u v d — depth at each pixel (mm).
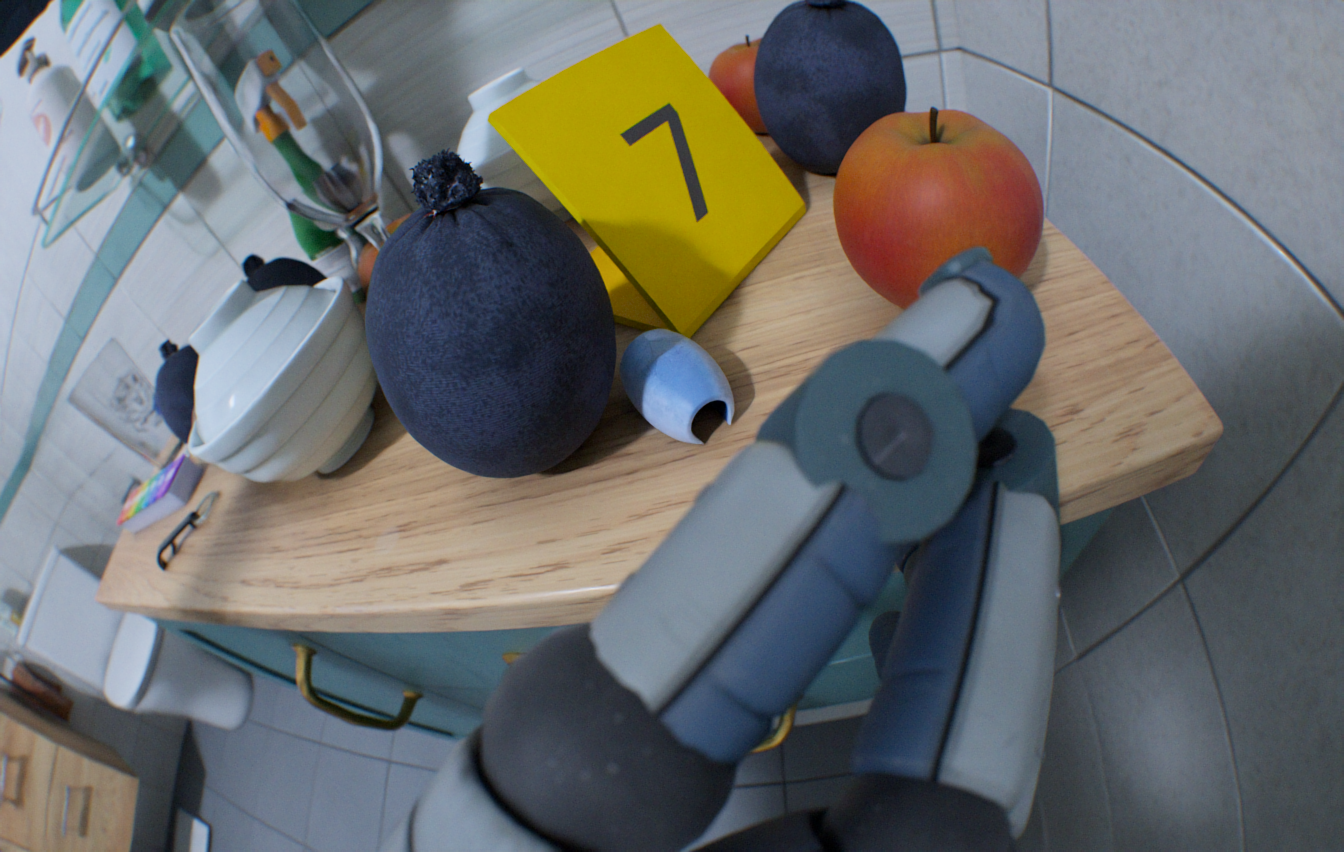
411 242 114
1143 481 101
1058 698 364
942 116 120
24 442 739
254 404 165
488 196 123
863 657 269
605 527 151
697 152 192
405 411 129
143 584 273
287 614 185
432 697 402
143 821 809
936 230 110
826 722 719
